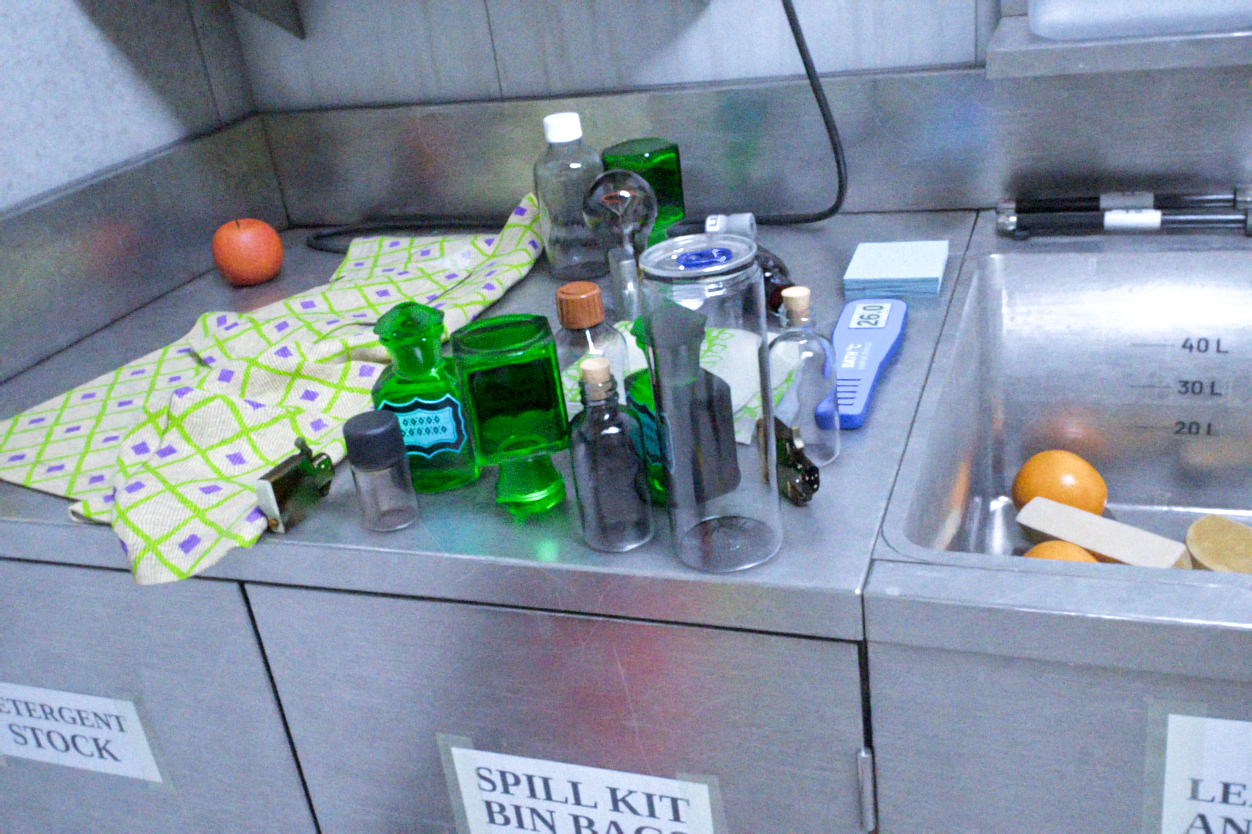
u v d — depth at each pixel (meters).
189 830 0.850
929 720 0.592
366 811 0.774
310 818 0.798
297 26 1.215
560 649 0.654
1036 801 0.593
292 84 1.259
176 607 0.744
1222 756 0.546
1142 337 0.947
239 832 0.831
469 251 1.088
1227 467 0.969
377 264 1.142
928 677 0.581
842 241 1.037
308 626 0.713
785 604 0.584
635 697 0.651
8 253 0.981
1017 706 0.571
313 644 0.718
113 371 0.964
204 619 0.741
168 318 1.081
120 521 0.709
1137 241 0.942
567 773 0.695
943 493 0.762
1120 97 0.988
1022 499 0.963
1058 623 0.539
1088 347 0.964
